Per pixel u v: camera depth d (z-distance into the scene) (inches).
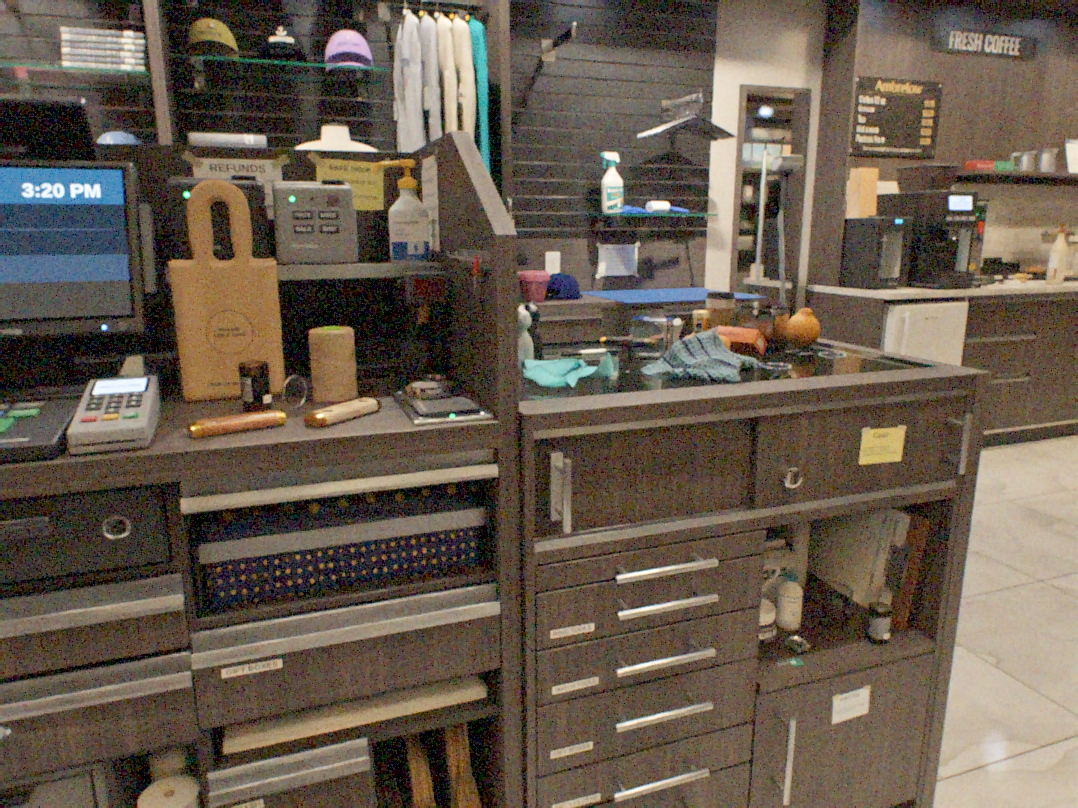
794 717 49.48
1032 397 162.53
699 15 141.44
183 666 38.02
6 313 41.75
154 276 44.74
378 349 53.77
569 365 49.04
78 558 34.87
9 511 33.48
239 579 39.45
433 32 105.42
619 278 147.23
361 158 56.35
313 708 43.60
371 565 41.77
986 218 160.66
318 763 41.71
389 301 59.30
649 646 46.03
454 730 48.69
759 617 48.60
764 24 147.38
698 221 144.06
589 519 43.57
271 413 39.02
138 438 34.72
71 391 42.95
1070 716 73.95
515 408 40.29
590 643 44.48
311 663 39.67
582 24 134.75
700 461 45.38
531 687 43.71
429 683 45.97
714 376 47.63
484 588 42.74
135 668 37.23
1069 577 103.33
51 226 42.86
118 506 34.98
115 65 98.50
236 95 116.56
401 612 41.51
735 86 148.05
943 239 151.15
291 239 47.60
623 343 62.47
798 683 51.17
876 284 147.25
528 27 131.14
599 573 43.66
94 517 34.73
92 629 35.55
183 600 37.16
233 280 43.63
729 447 45.90
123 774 39.98
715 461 45.76
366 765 41.87
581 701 45.15
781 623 56.87
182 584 37.30
